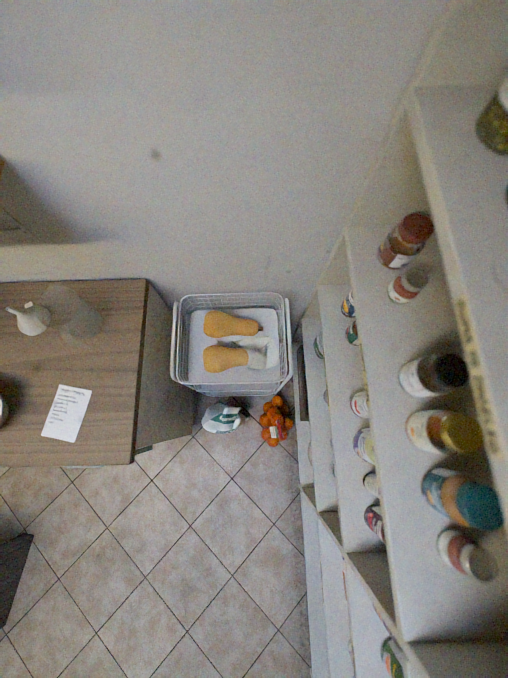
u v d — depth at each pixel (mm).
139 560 1484
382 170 519
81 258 834
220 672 1352
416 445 515
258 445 1631
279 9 335
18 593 1452
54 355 869
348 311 886
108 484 1587
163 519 1535
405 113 421
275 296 1129
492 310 295
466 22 325
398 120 433
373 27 353
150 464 1612
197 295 1033
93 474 1603
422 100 379
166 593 1442
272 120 460
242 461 1609
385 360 575
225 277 967
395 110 449
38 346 878
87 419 814
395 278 600
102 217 669
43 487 1589
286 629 1393
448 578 472
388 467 520
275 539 1500
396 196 581
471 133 362
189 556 1485
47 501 1569
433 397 553
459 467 518
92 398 831
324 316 932
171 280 979
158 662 1366
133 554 1492
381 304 609
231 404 1698
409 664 442
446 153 354
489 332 289
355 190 607
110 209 644
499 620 455
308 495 1306
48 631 1407
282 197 621
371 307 607
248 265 895
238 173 558
